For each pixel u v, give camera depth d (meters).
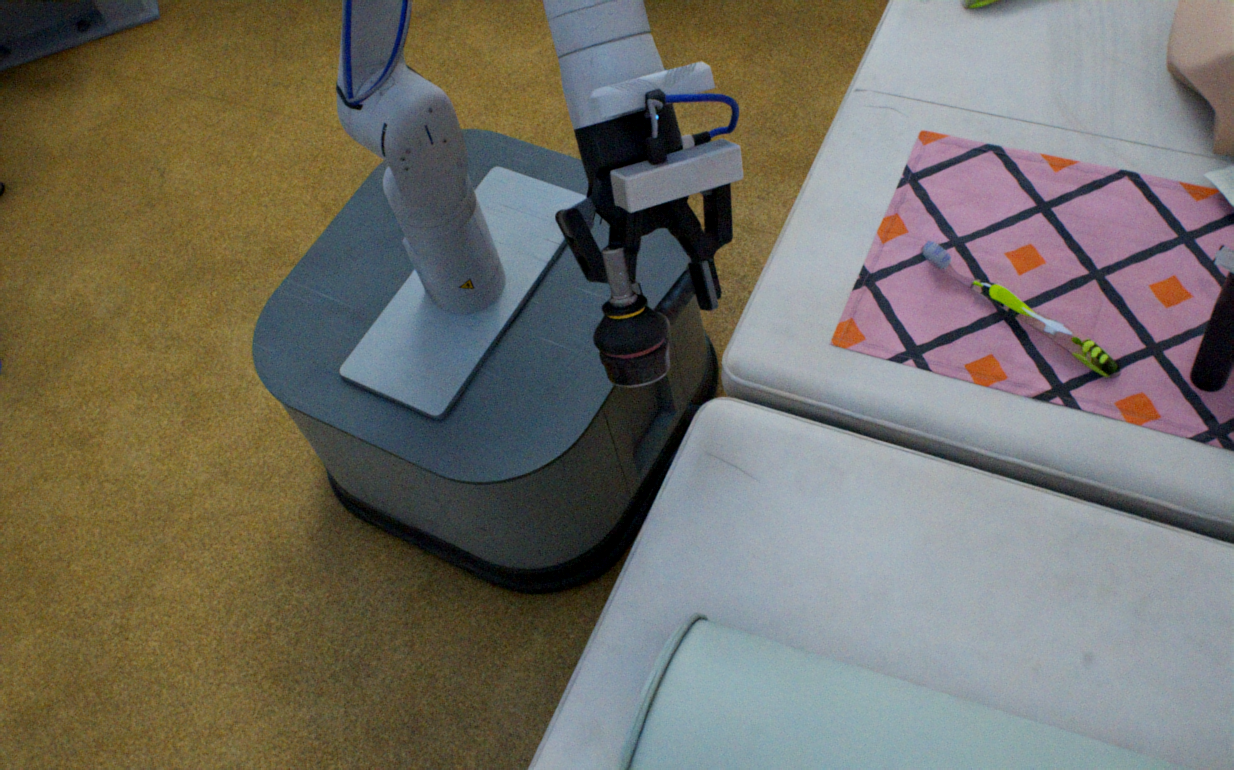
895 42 1.185
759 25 2.150
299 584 1.698
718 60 2.119
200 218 2.103
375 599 1.668
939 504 0.922
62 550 1.786
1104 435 0.932
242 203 2.108
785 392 1.004
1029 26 1.170
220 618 1.688
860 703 0.780
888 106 1.142
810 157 1.971
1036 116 1.109
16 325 2.035
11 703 1.667
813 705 0.777
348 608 1.667
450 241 1.403
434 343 1.493
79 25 2.403
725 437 0.981
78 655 1.690
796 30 2.130
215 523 1.771
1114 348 0.968
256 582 1.709
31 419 1.924
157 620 1.701
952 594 0.884
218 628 1.680
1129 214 1.036
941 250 1.023
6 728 1.648
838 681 0.797
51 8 2.415
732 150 0.872
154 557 1.756
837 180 1.104
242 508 1.778
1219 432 0.918
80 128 2.274
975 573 0.889
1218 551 0.874
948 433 0.959
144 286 2.039
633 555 0.947
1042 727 0.783
